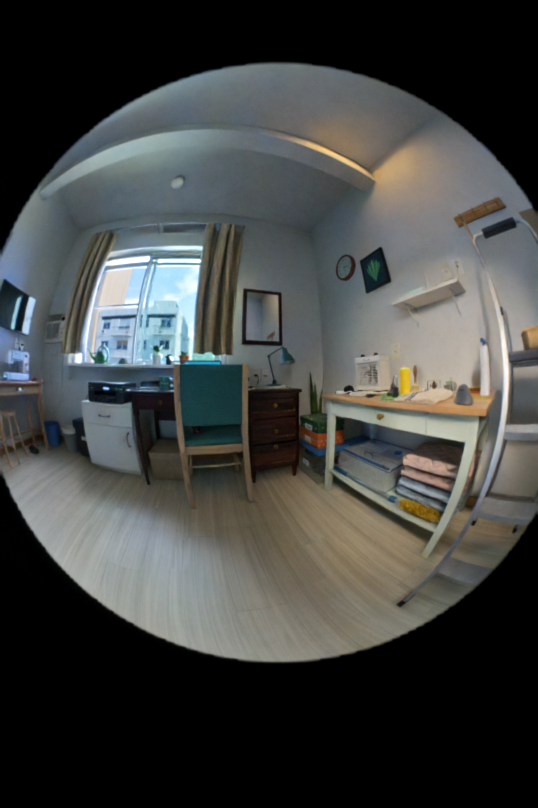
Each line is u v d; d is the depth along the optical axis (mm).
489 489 279
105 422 991
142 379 1526
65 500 328
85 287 1128
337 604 209
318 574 400
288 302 2123
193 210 1729
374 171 1006
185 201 1534
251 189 1535
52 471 455
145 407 1043
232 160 1069
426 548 310
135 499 757
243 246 1985
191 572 355
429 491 506
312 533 692
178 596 189
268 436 1333
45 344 969
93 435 924
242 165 1158
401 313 1158
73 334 1039
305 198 1694
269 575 411
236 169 1204
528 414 236
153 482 1037
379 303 1361
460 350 728
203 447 975
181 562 398
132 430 1079
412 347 1082
